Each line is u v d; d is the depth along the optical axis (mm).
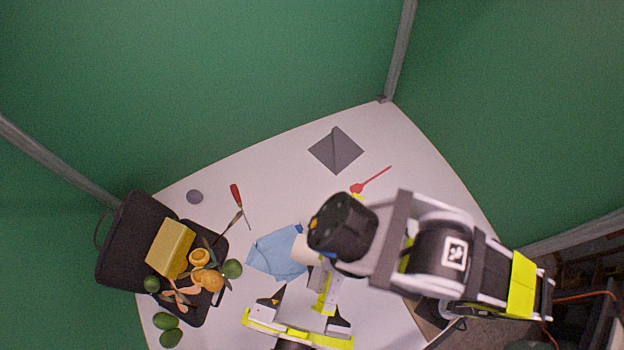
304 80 697
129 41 287
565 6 131
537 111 326
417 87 765
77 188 413
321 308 237
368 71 789
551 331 706
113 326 331
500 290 124
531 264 139
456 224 142
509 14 267
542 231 392
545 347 529
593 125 182
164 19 302
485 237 140
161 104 480
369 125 888
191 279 564
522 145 413
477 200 677
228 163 805
